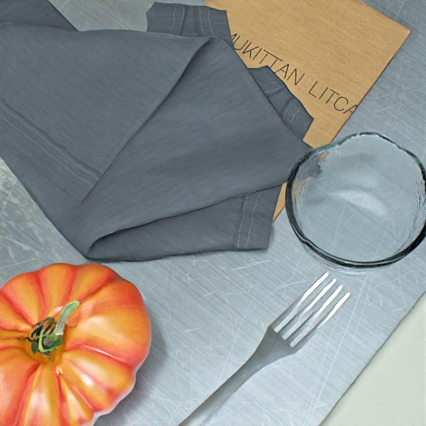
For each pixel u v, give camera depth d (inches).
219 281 28.28
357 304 28.06
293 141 29.16
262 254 28.58
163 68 29.59
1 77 30.15
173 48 29.68
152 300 28.06
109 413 26.91
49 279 26.07
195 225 28.38
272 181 28.72
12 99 29.98
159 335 27.70
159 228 28.32
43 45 30.35
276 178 28.73
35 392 24.67
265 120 29.63
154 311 27.94
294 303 27.97
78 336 24.99
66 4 31.56
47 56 30.30
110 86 29.86
